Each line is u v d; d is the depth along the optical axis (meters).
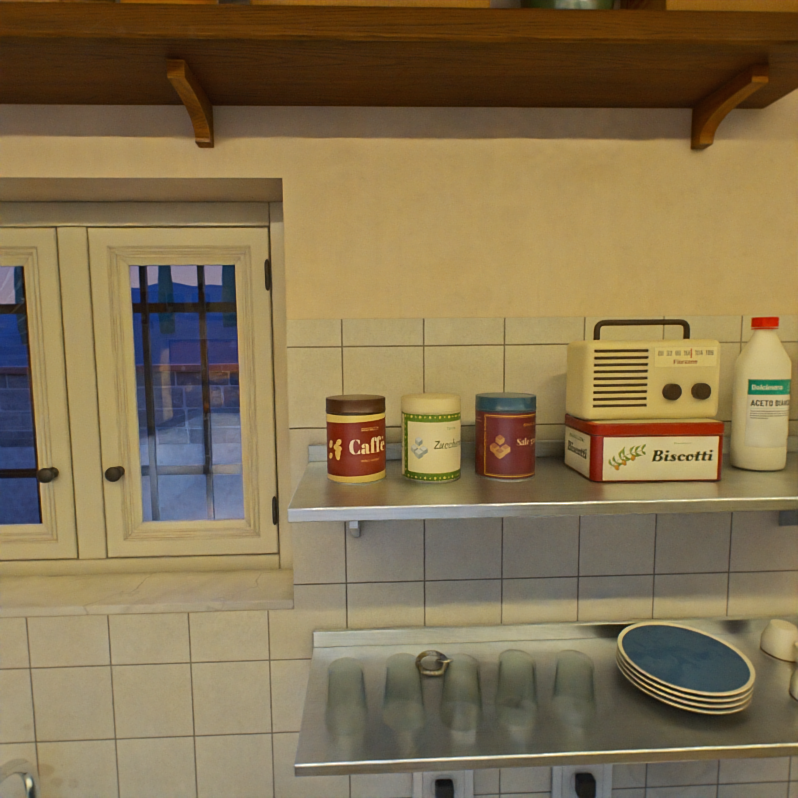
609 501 0.664
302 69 0.756
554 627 0.961
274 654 0.958
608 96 0.848
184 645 0.949
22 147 0.862
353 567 0.948
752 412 0.803
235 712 0.965
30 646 0.938
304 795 0.986
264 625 0.952
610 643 0.949
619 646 0.864
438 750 0.702
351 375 0.916
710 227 0.918
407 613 0.960
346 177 0.886
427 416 0.750
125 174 0.872
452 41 0.686
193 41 0.680
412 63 0.743
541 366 0.927
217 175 0.878
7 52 0.705
